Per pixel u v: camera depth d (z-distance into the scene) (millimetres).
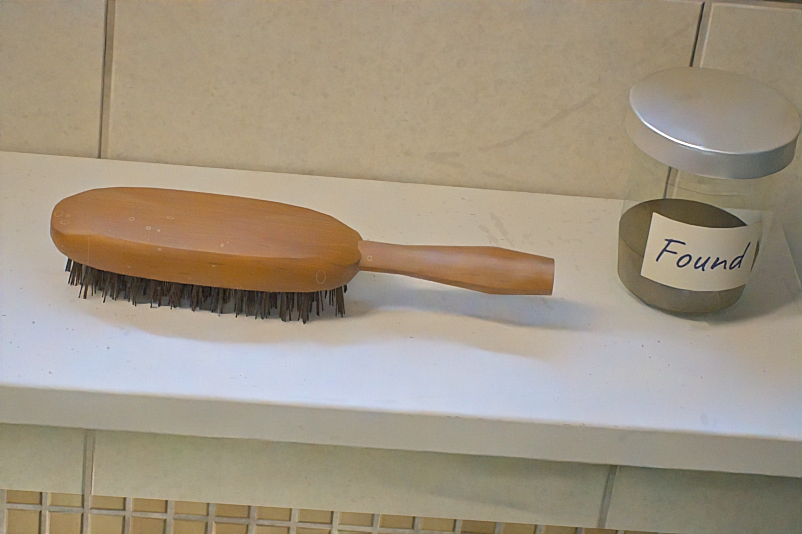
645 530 1147
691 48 1002
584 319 955
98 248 909
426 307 949
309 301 934
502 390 907
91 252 911
